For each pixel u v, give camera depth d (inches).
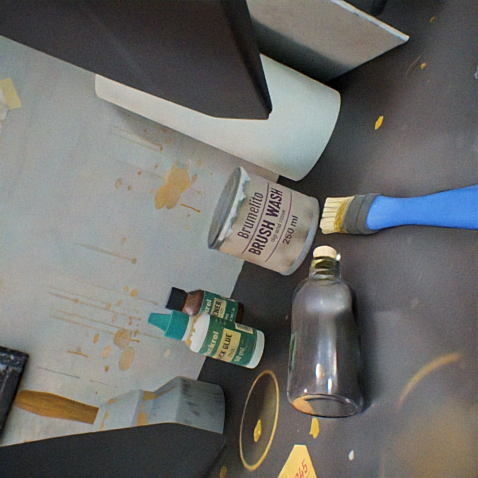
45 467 2.30
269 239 13.65
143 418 15.79
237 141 16.11
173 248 20.93
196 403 16.13
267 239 13.65
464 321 6.85
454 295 7.24
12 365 20.06
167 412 15.74
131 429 2.85
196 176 20.43
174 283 21.30
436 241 8.16
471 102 8.67
